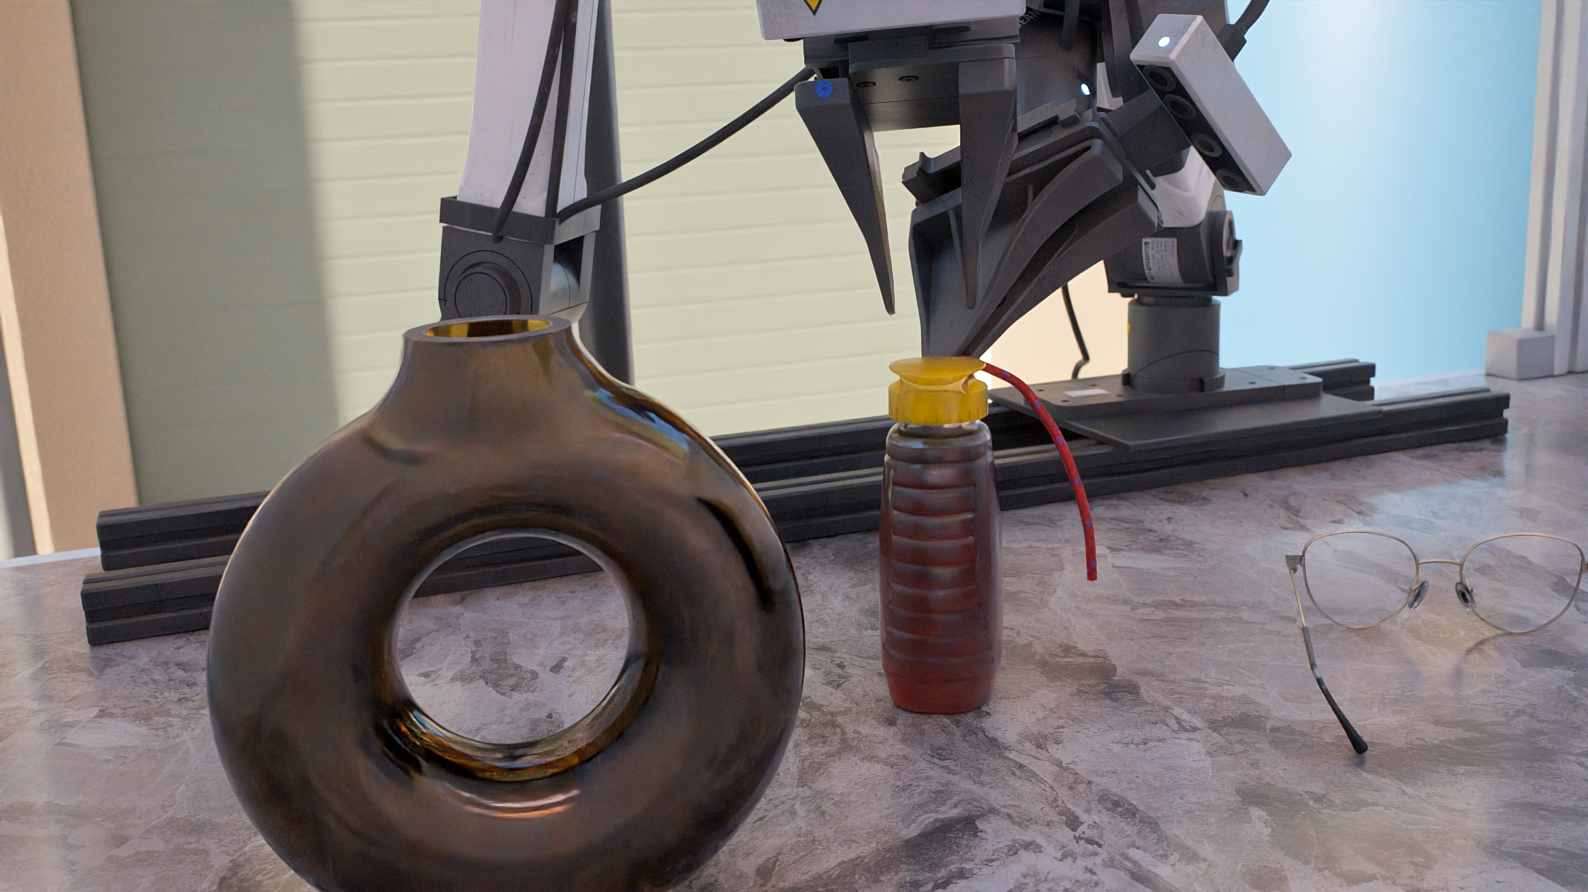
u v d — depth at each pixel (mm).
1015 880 509
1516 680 653
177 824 571
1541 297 1276
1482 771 571
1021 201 687
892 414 638
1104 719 632
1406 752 590
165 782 607
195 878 530
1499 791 555
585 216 860
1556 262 1250
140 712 679
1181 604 764
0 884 530
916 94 604
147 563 894
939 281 701
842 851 533
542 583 837
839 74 609
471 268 845
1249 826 538
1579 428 1087
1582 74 1212
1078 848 528
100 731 659
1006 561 843
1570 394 1197
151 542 897
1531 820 532
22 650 763
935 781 583
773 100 782
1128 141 675
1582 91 1215
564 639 750
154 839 560
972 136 588
